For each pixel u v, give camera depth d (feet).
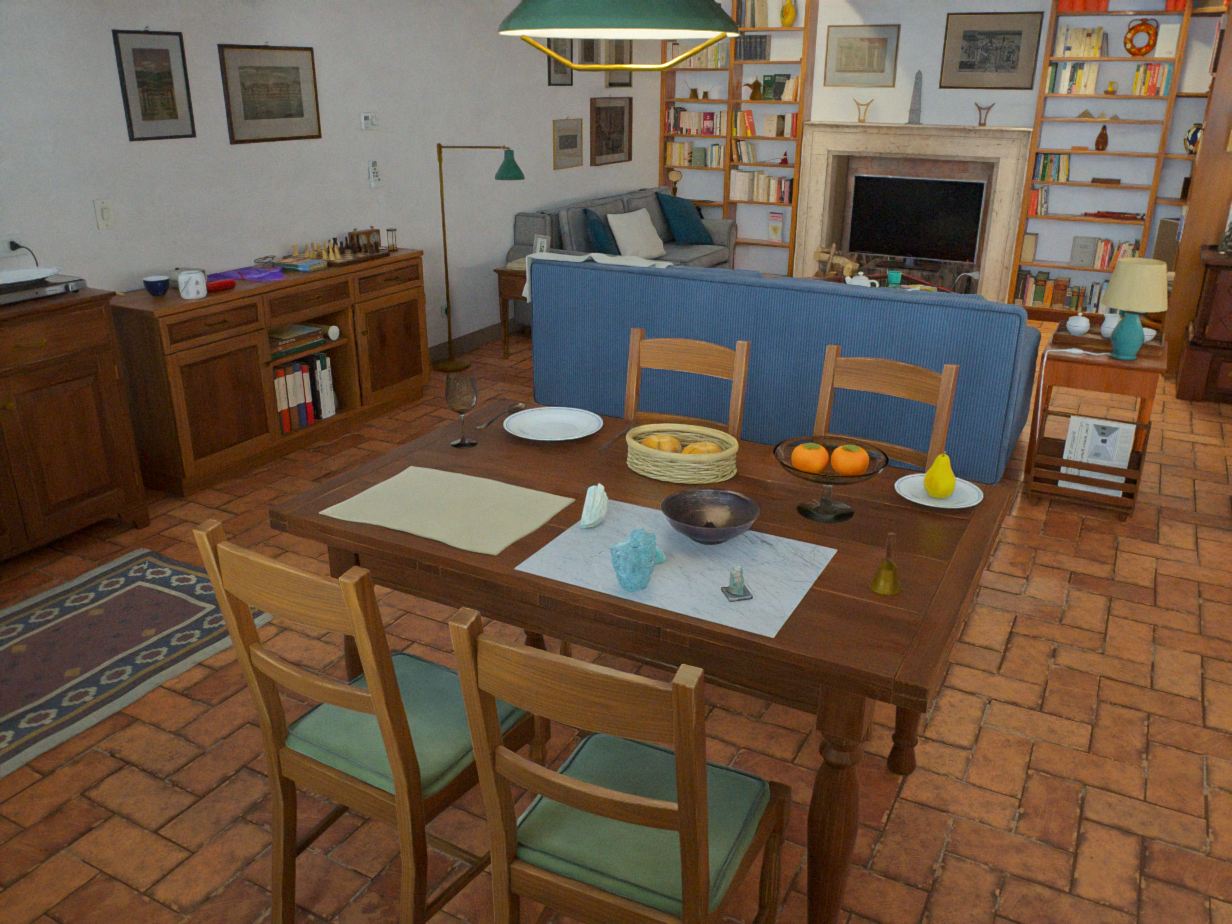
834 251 24.949
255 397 13.981
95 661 9.594
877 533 6.629
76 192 12.511
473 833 7.495
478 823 7.596
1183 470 14.593
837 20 24.172
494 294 21.120
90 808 7.698
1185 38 20.424
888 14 23.587
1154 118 21.700
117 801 7.779
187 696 9.118
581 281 15.369
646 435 8.408
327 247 16.562
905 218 24.095
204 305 12.920
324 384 15.376
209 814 7.656
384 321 16.116
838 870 5.854
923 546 6.449
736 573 5.748
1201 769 8.229
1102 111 22.127
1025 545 12.199
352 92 16.425
